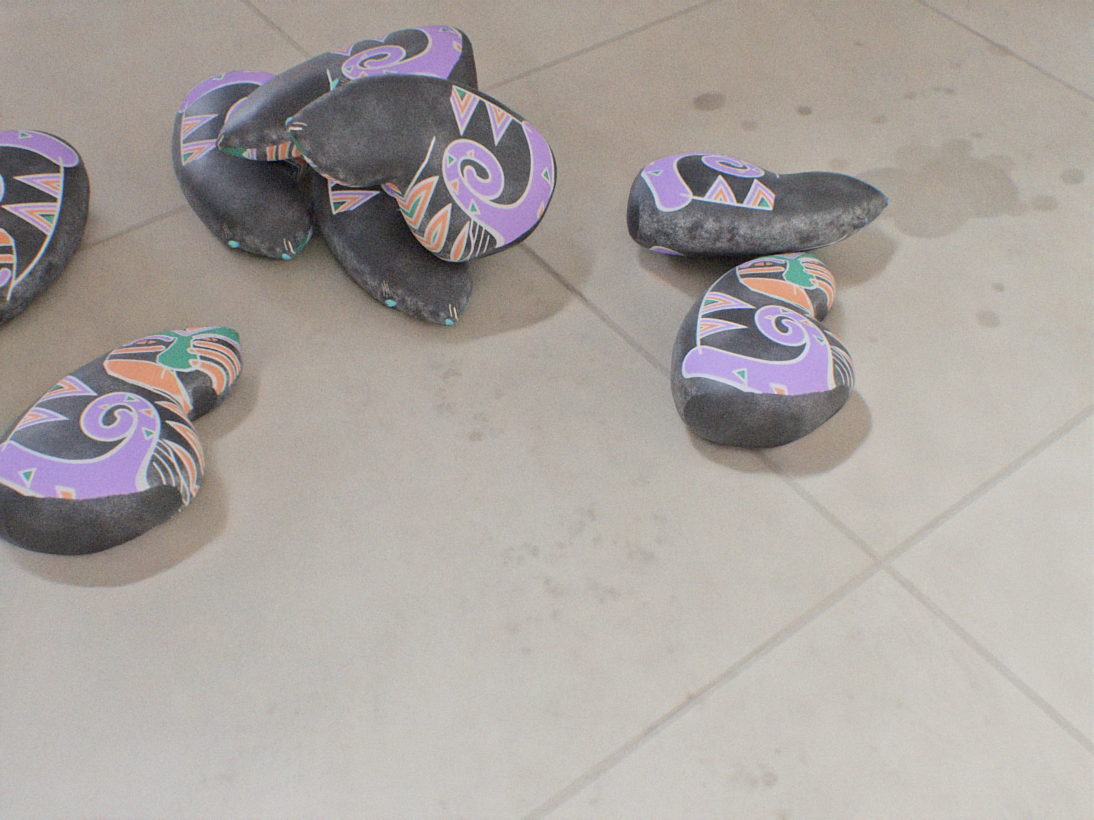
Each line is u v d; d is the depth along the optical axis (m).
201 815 0.352
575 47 0.629
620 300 0.505
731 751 0.373
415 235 0.466
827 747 0.376
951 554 0.427
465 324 0.491
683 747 0.373
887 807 0.364
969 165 0.580
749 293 0.469
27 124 0.562
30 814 0.349
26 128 0.560
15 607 0.394
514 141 0.473
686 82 0.614
